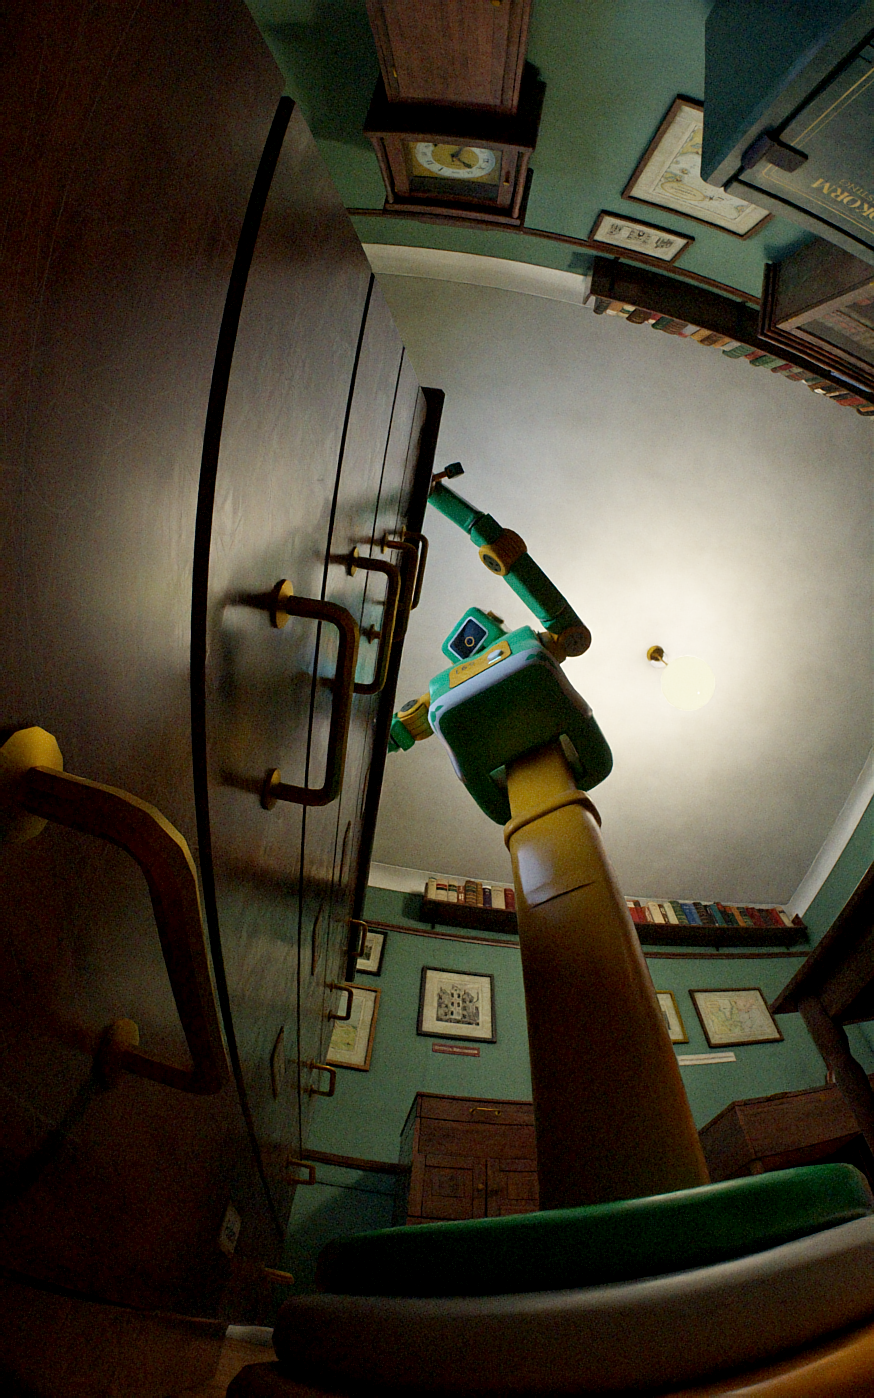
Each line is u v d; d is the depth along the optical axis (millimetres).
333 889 580
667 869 3480
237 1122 238
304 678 284
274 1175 378
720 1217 118
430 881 3395
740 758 3126
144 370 85
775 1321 63
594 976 474
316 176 121
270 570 195
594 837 685
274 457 170
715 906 3427
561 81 786
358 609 425
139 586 106
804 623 2771
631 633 2887
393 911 3328
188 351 98
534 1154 1377
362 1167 1681
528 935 585
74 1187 76
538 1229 134
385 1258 144
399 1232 156
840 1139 1409
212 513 135
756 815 3280
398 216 1357
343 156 1311
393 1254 144
